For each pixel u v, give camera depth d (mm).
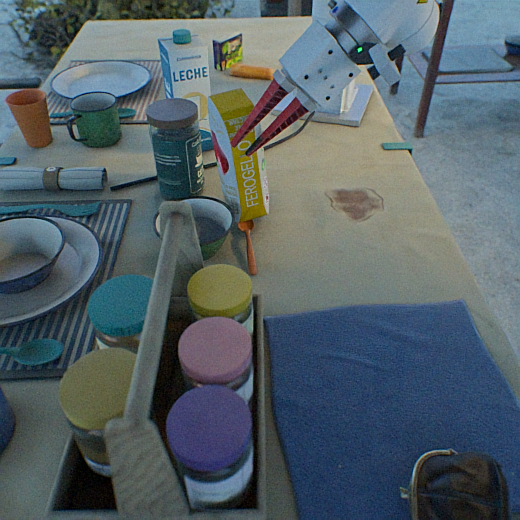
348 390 585
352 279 726
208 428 428
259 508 441
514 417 558
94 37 1520
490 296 1696
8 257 755
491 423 553
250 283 561
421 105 2409
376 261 754
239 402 446
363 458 525
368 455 527
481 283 1743
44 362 607
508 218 2014
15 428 559
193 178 852
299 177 931
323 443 537
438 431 547
